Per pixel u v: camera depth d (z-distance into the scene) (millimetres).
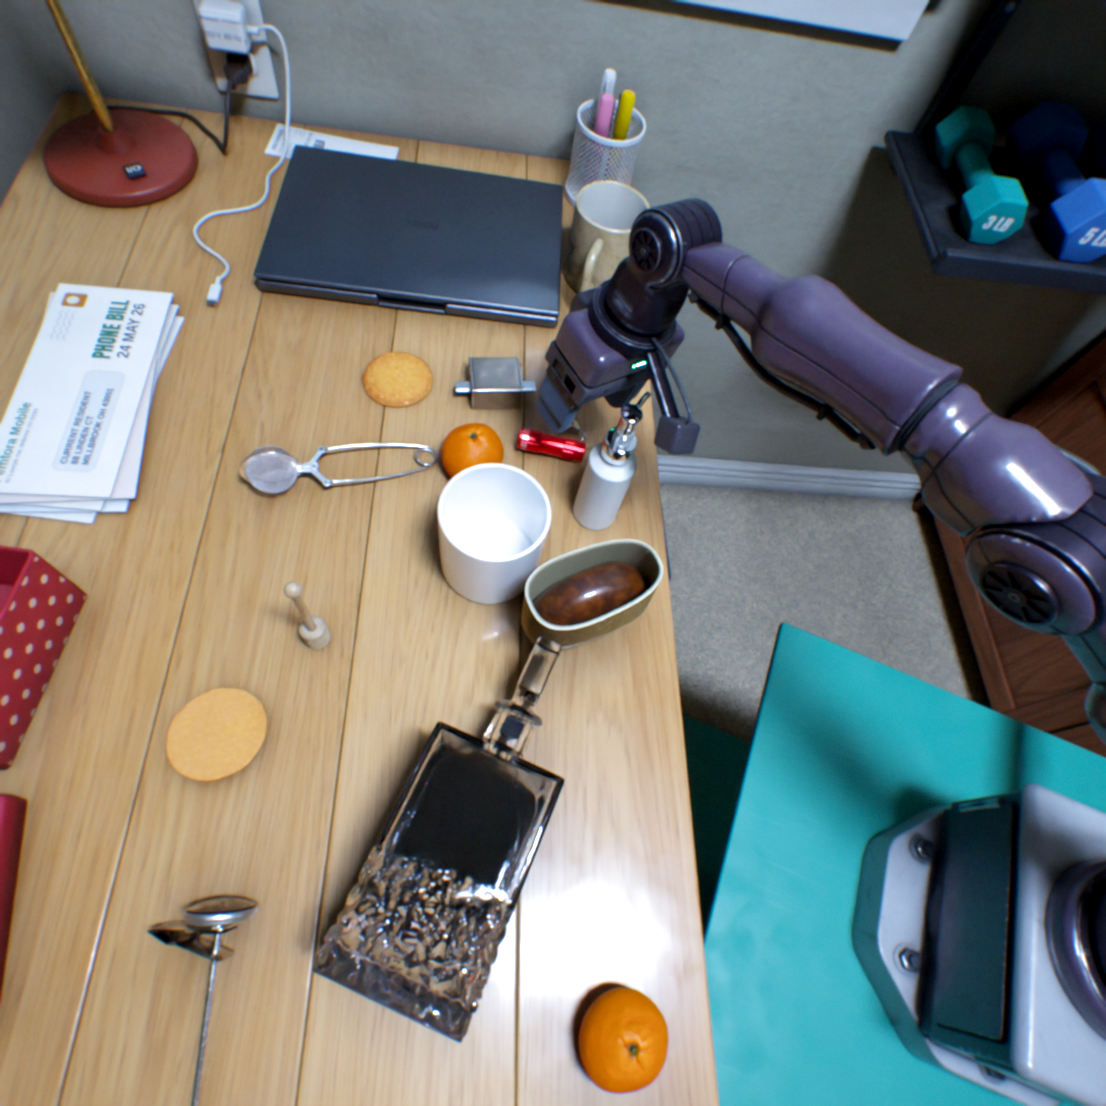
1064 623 340
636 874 518
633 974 488
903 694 770
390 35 762
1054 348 1237
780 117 853
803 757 718
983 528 358
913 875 637
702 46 779
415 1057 447
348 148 838
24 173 738
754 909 644
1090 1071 468
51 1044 422
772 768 708
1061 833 542
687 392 1328
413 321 729
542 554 628
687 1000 486
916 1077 603
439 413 681
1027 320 1173
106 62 781
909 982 595
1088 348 1239
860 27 752
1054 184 787
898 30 755
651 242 440
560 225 797
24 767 486
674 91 822
